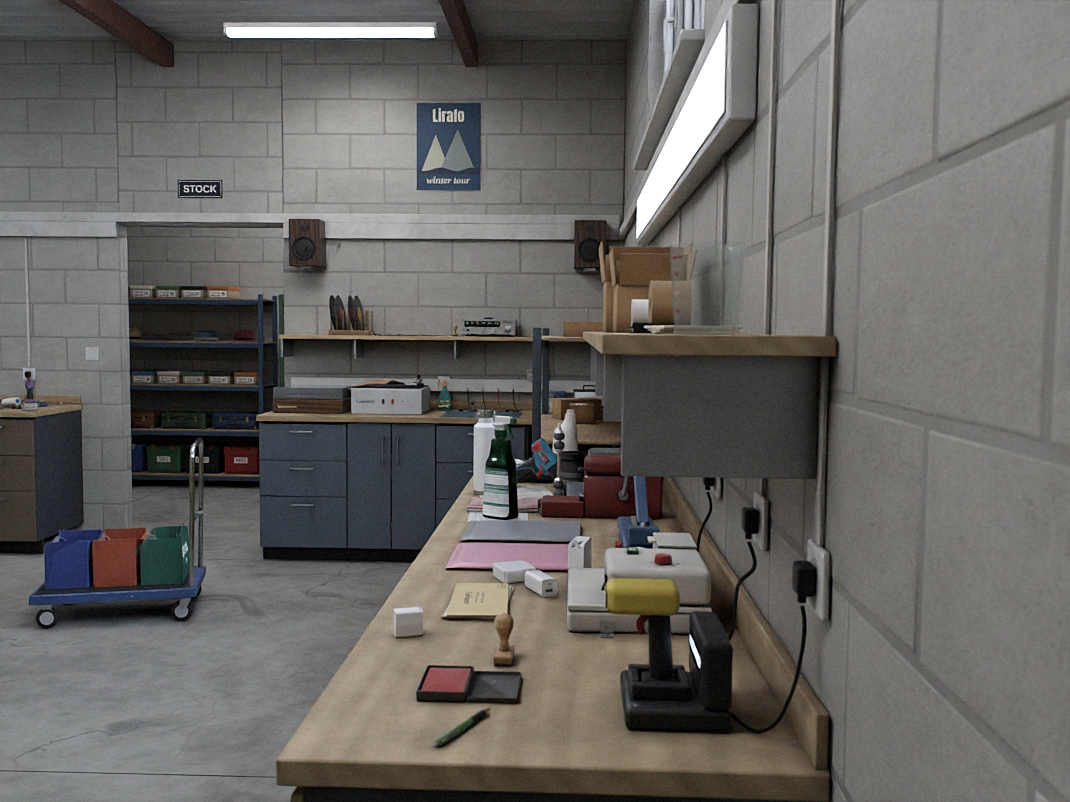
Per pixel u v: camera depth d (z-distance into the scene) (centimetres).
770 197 157.9
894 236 98.7
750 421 127.4
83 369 667.0
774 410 127.1
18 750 334.5
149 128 654.4
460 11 543.5
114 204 658.8
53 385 668.7
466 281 652.0
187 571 502.4
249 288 910.7
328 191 652.0
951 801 82.5
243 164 653.3
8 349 668.4
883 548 100.6
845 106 117.0
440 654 161.1
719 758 122.9
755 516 160.4
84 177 658.4
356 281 655.1
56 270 663.6
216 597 524.2
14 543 621.9
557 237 644.4
